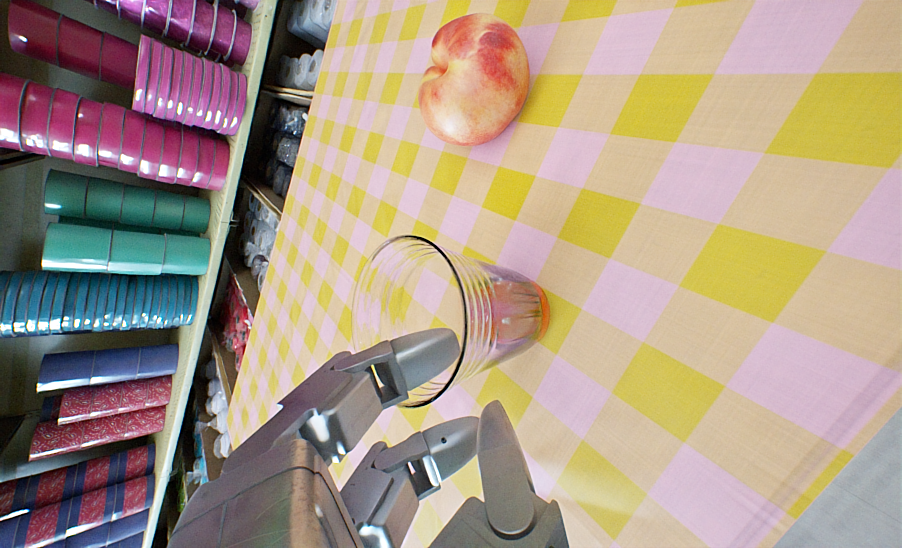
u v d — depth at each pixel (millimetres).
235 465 93
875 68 143
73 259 789
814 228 150
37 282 824
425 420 312
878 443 611
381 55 437
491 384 263
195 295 1039
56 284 842
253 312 894
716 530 163
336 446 115
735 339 165
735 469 160
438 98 230
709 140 180
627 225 204
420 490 155
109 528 1181
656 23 205
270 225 1009
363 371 133
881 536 601
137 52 840
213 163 899
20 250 1030
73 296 860
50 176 817
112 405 1108
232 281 1195
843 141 147
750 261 164
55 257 769
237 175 910
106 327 922
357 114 469
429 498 299
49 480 1127
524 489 93
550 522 83
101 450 1441
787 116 160
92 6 916
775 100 164
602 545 197
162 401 1203
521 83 232
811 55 157
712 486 166
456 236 307
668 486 178
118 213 906
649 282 193
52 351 1186
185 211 998
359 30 488
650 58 205
